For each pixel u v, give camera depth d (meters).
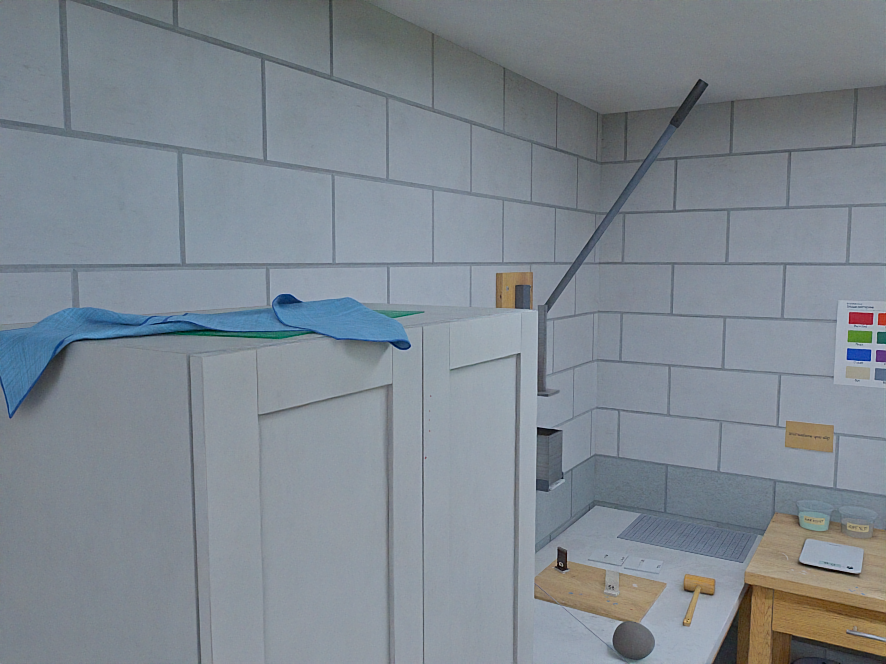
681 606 2.220
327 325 0.958
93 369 0.790
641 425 3.023
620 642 1.911
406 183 1.867
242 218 1.410
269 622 0.806
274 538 0.806
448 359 1.082
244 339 0.832
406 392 0.994
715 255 2.813
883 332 2.536
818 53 2.100
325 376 0.852
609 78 2.405
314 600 0.868
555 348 2.721
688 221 2.855
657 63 2.218
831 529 2.578
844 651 2.689
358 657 0.947
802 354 2.682
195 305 1.327
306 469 0.844
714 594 2.299
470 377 1.156
